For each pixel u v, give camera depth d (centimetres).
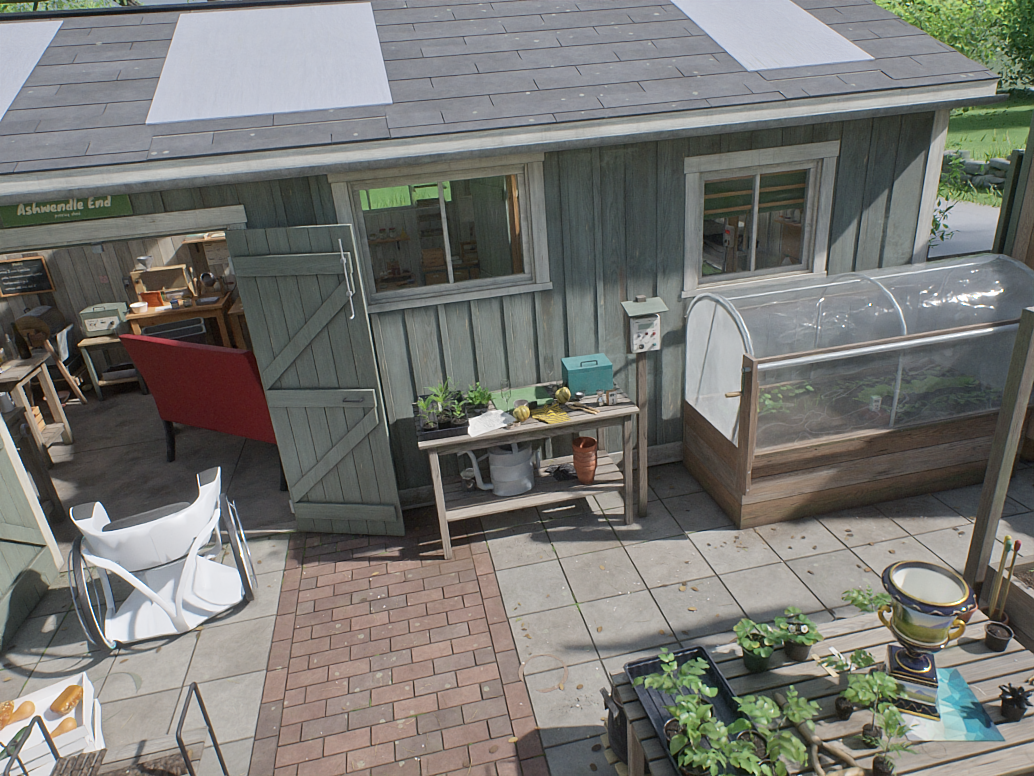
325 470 426.7
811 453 407.6
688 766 184.6
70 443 611.4
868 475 422.9
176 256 715.4
